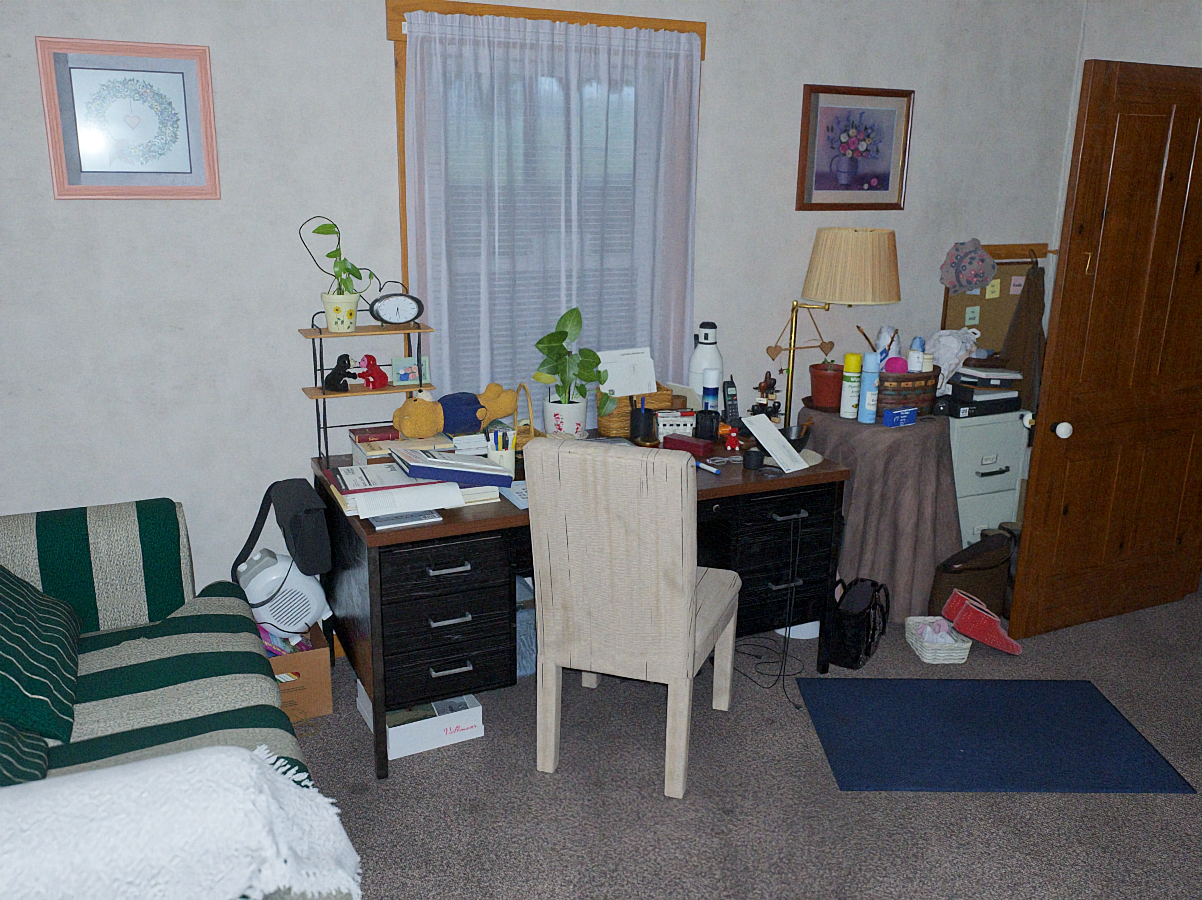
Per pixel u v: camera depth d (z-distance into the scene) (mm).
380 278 3269
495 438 2995
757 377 3994
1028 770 2918
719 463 3246
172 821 1560
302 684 3091
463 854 2533
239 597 2893
